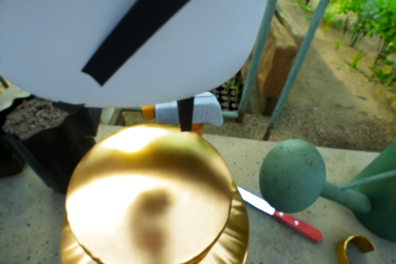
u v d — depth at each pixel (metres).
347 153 0.524
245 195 0.411
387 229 0.359
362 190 0.388
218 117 0.265
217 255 0.152
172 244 0.108
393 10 2.442
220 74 0.052
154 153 0.136
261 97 1.874
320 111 1.965
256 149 0.501
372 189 0.365
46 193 0.375
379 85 2.477
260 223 0.382
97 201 0.115
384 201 0.345
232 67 0.054
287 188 0.219
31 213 0.347
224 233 0.163
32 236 0.324
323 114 1.940
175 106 0.233
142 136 0.149
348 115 1.977
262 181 0.250
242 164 0.468
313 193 0.201
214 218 0.121
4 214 0.342
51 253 0.311
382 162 0.355
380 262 0.351
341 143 1.706
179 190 0.122
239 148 0.498
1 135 0.346
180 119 0.078
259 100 1.935
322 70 2.537
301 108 1.957
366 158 0.518
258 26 0.052
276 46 1.390
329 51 2.987
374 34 3.876
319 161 0.207
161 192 0.119
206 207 0.122
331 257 0.350
